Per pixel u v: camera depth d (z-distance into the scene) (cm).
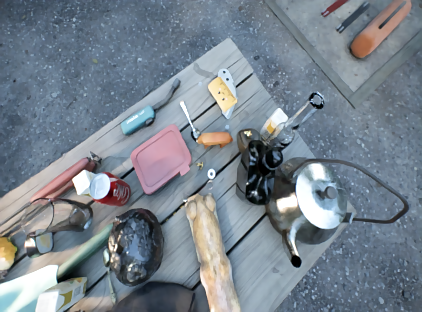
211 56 64.9
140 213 38.1
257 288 46.5
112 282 46.0
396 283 115.1
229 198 52.2
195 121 58.2
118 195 43.9
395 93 150.8
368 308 111.3
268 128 50.7
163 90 60.8
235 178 53.7
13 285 45.4
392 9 152.9
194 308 45.0
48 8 165.4
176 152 49.7
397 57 159.2
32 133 134.3
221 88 59.8
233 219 50.7
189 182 53.1
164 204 51.3
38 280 42.4
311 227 39.6
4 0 165.9
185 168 48.7
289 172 44.1
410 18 171.3
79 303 44.8
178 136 50.9
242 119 58.7
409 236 122.6
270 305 45.6
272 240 49.5
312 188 39.2
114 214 50.2
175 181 53.0
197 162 54.7
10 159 129.1
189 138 56.6
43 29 158.9
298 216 40.3
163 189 52.4
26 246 43.2
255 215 51.1
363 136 140.2
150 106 56.3
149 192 46.8
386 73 154.8
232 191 52.7
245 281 46.8
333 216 38.2
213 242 41.8
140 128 57.1
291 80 152.4
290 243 40.2
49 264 46.8
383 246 120.0
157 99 59.9
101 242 43.9
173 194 52.1
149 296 43.6
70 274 46.3
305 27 166.8
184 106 59.0
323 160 31.6
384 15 151.8
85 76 148.0
